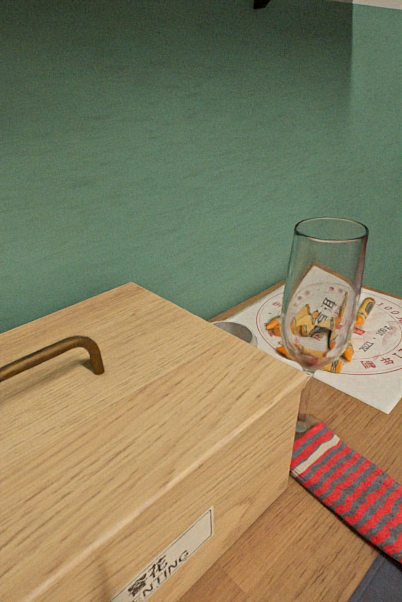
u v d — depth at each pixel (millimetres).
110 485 204
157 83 389
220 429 233
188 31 390
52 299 401
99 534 182
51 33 311
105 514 190
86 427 239
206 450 220
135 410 250
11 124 316
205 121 447
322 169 647
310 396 440
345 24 547
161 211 453
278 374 273
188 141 441
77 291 418
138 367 287
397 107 739
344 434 391
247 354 294
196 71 414
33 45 306
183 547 244
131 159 401
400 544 287
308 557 294
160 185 438
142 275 471
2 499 200
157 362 291
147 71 377
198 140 450
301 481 343
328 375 468
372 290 643
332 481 337
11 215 343
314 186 650
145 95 385
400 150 818
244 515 297
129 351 305
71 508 194
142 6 351
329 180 674
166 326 333
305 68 526
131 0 342
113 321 345
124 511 191
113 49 348
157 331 327
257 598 272
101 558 188
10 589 164
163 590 250
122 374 281
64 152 353
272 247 635
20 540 181
